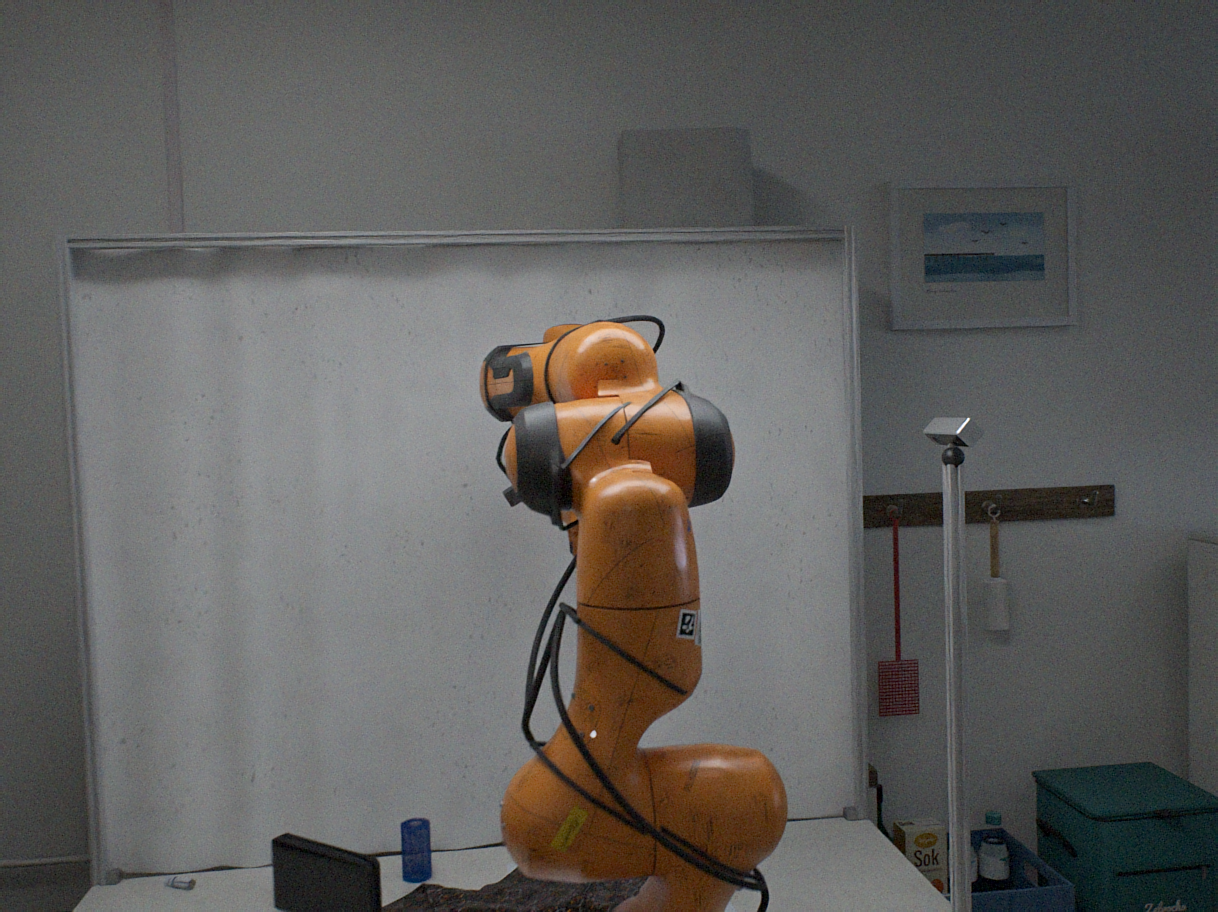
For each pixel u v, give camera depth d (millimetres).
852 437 1722
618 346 1012
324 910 1450
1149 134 2304
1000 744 2326
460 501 1669
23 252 2038
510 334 1676
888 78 2228
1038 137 2274
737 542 1738
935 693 2302
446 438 1664
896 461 2268
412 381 1660
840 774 1776
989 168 2264
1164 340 2330
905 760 2301
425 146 2120
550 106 2146
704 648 1735
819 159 2218
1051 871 2057
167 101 2044
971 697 2312
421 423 1664
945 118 2247
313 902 1462
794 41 2200
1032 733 2333
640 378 1015
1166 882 2033
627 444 944
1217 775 2233
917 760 2304
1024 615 2319
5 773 2076
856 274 1711
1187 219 2323
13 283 2038
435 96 2118
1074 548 2326
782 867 1585
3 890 2086
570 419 953
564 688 1712
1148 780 2167
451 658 1678
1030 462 2305
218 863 1655
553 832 871
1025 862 2345
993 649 2314
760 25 2190
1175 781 2156
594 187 2164
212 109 2068
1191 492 2354
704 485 966
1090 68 2281
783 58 2199
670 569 875
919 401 2268
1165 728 2371
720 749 931
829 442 1748
